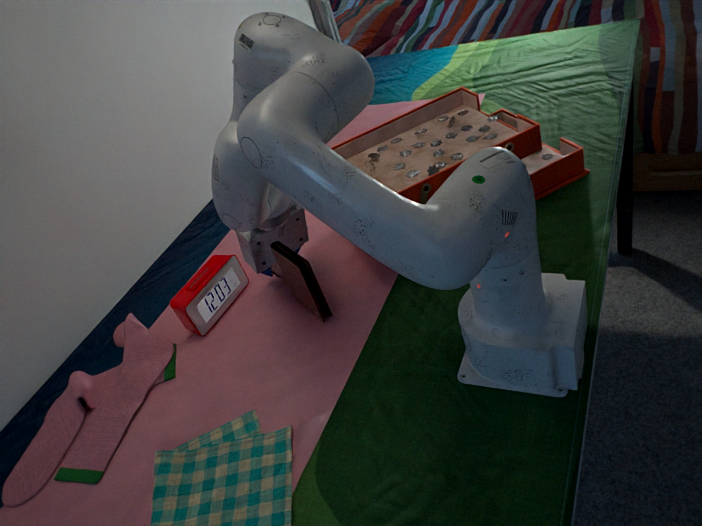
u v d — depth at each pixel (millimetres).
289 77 557
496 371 671
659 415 1336
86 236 1012
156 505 689
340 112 572
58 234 965
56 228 961
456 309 806
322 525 618
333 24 1651
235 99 669
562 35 1411
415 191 848
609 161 964
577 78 1220
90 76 1006
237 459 712
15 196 898
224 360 864
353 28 2274
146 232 1130
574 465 588
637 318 1562
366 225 505
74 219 990
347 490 641
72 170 983
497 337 648
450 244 488
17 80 893
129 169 1088
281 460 694
